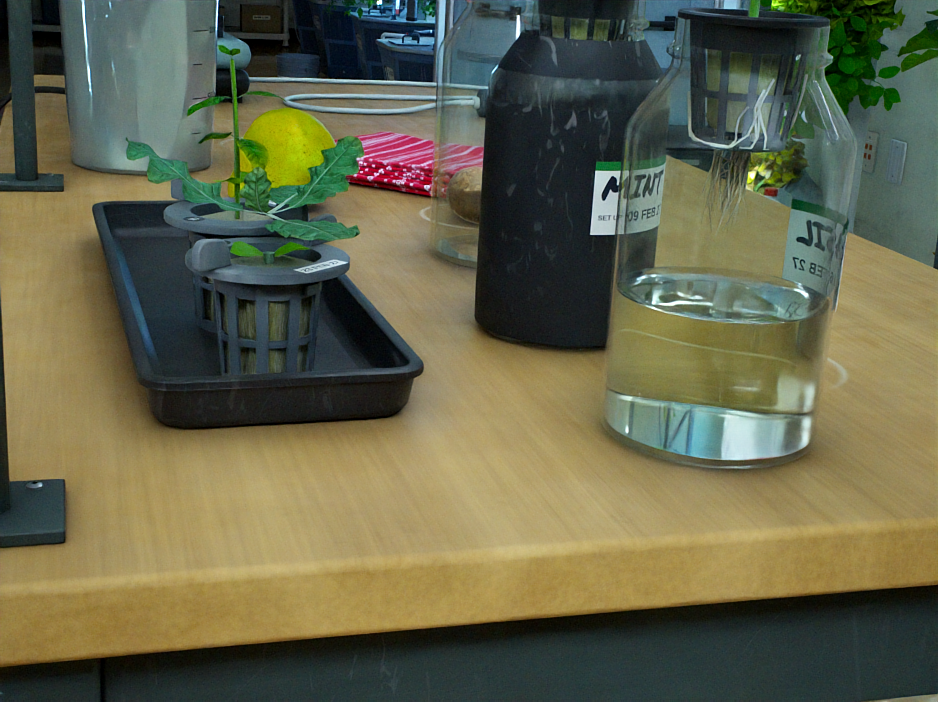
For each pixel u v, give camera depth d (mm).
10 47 956
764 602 541
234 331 573
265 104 1471
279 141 914
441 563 454
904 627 564
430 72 5406
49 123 1265
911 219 3921
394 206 993
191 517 470
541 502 498
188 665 482
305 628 447
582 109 638
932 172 3821
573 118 639
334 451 535
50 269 772
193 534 458
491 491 505
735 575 487
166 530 459
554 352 674
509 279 673
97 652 430
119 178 1035
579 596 472
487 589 461
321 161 924
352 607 449
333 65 8113
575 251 658
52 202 941
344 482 506
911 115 3908
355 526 470
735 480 529
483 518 482
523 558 461
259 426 556
